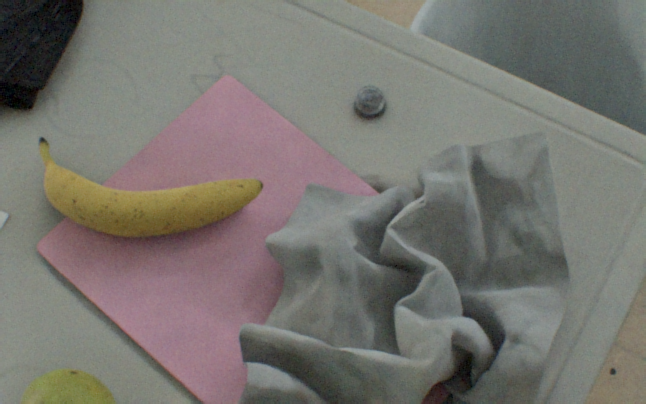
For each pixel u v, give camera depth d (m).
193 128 1.086
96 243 1.040
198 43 1.129
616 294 1.021
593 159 1.075
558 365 0.996
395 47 1.126
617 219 1.050
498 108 1.097
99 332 1.012
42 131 1.092
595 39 1.649
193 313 1.013
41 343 1.008
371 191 1.058
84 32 1.136
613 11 1.595
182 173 1.068
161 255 1.035
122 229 1.020
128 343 1.007
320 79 1.112
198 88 1.109
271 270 1.029
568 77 1.730
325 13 1.142
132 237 1.042
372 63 1.118
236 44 1.129
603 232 1.045
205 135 1.083
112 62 1.122
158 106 1.102
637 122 1.675
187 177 1.066
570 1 1.612
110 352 1.004
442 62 1.118
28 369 0.998
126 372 0.997
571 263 1.033
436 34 1.571
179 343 1.002
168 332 1.006
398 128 1.090
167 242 1.040
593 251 1.038
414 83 1.109
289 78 1.112
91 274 1.029
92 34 1.135
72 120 1.097
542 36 1.677
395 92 1.105
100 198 1.019
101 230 1.026
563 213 1.053
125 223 1.017
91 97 1.107
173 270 1.029
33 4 1.109
